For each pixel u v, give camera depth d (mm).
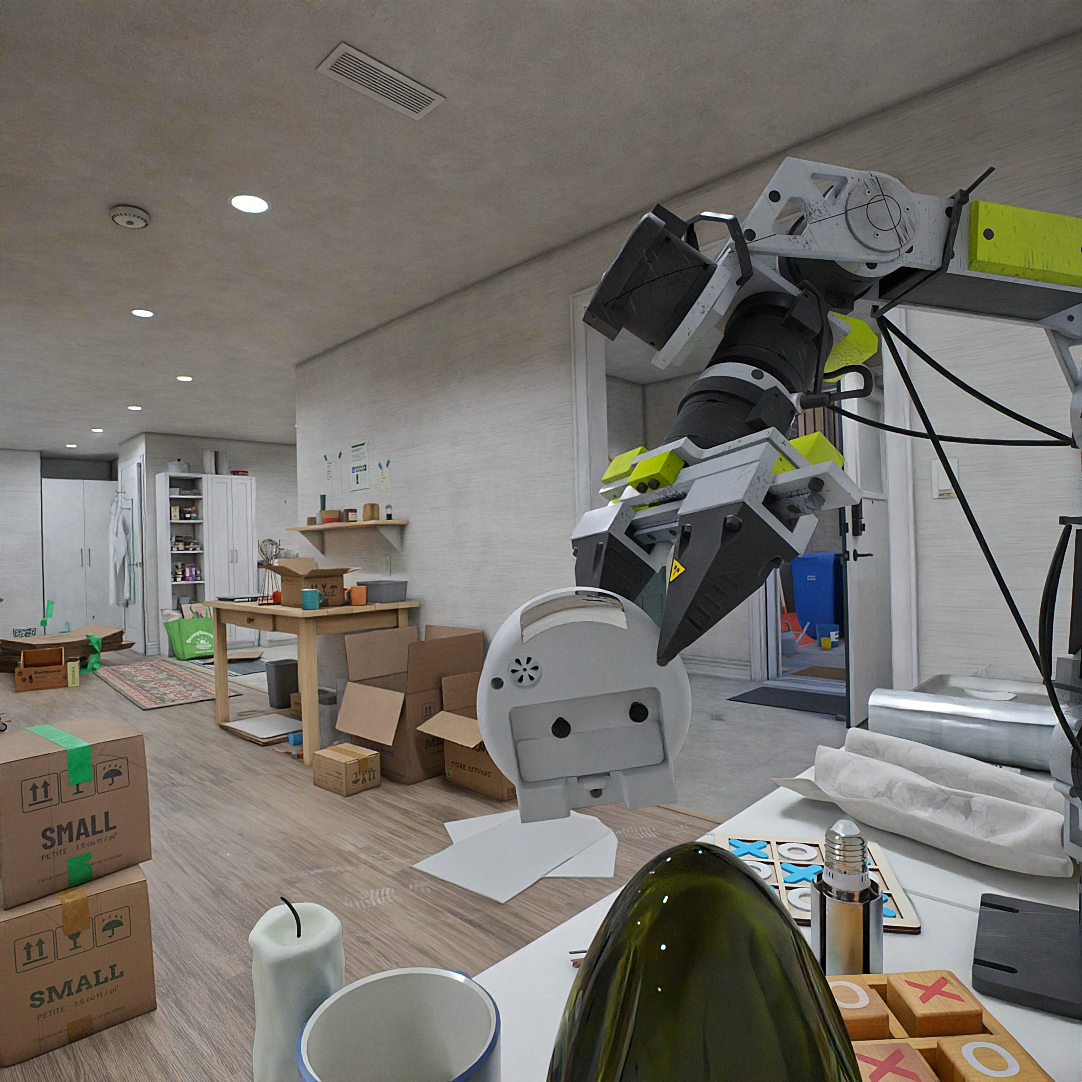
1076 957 429
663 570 5167
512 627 310
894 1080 296
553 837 2368
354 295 3445
